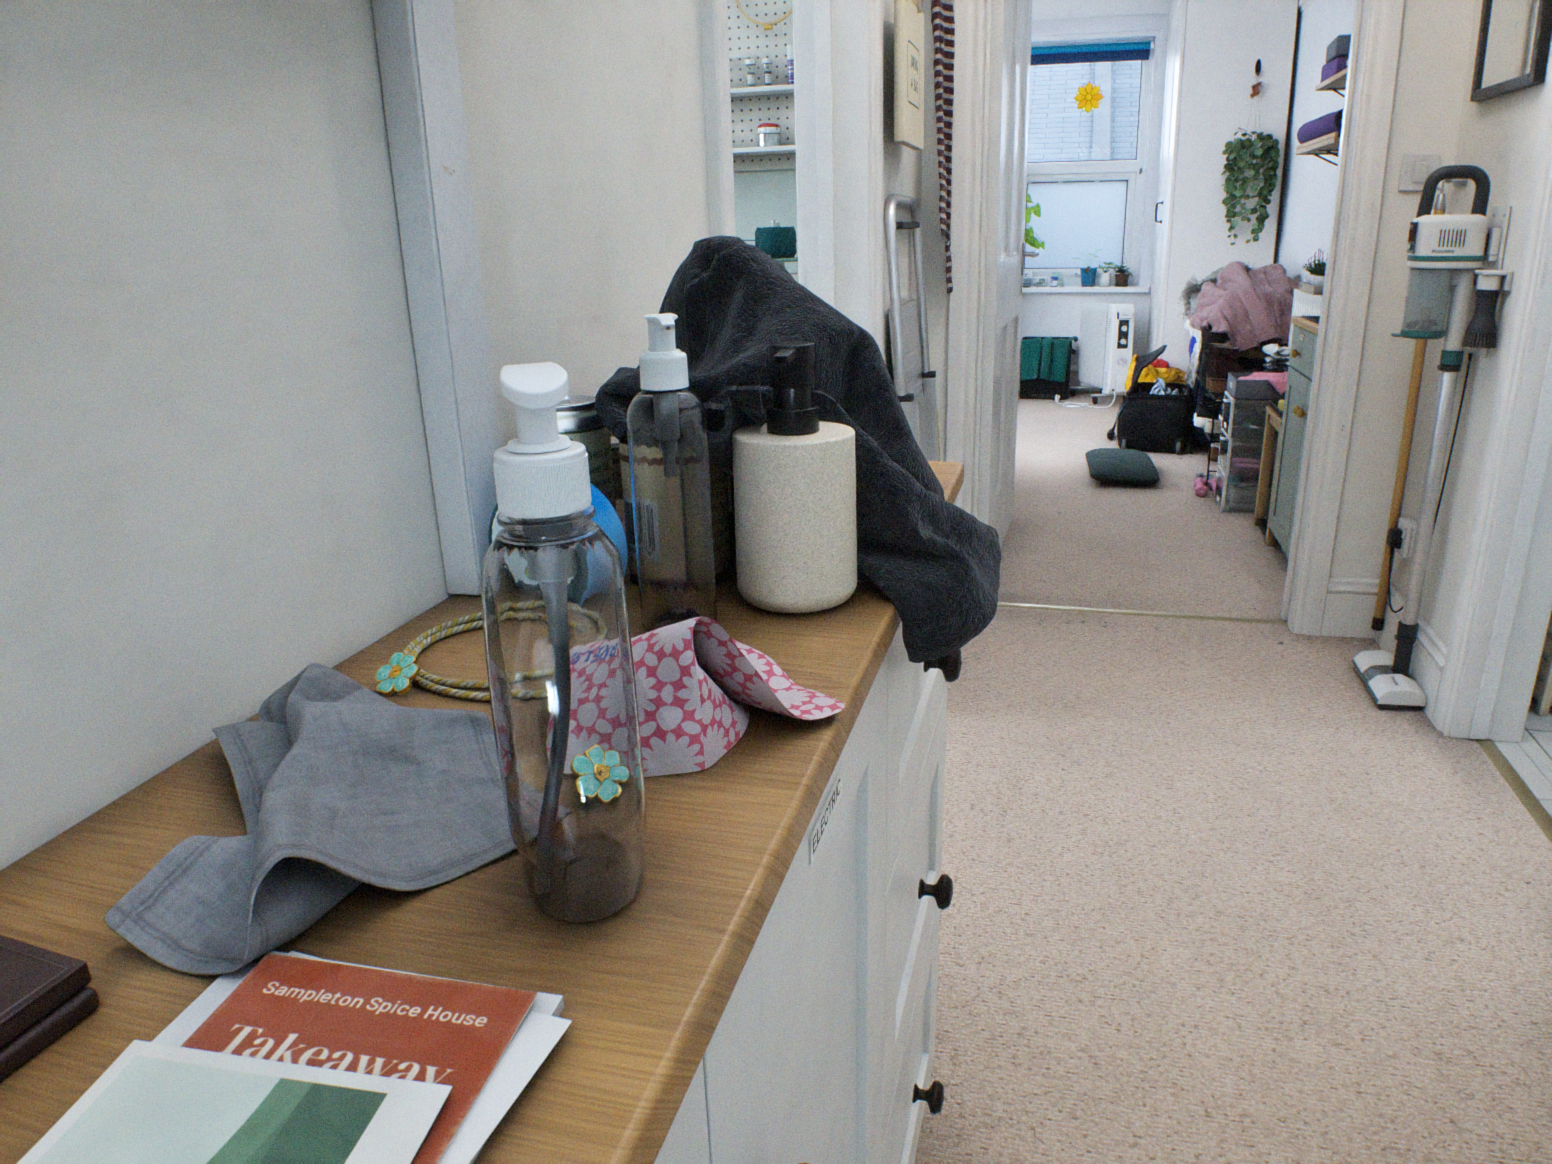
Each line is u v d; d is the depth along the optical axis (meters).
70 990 0.320
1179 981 1.556
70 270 0.425
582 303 0.891
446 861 0.406
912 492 0.672
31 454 0.414
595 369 0.924
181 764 0.491
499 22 0.731
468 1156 0.267
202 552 0.507
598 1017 0.324
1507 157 2.089
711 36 1.115
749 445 0.630
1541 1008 1.456
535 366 0.334
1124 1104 1.337
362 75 0.595
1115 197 6.824
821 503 0.633
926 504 0.683
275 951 0.350
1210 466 4.840
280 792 0.406
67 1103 0.291
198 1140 0.267
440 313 0.649
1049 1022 1.486
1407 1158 1.229
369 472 0.630
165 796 0.462
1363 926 1.657
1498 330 2.111
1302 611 2.835
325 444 0.590
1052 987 1.556
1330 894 1.741
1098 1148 1.273
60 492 0.429
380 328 0.630
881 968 0.795
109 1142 0.266
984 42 2.625
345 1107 0.277
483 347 0.694
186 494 0.495
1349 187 2.478
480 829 0.428
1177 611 3.048
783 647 0.611
